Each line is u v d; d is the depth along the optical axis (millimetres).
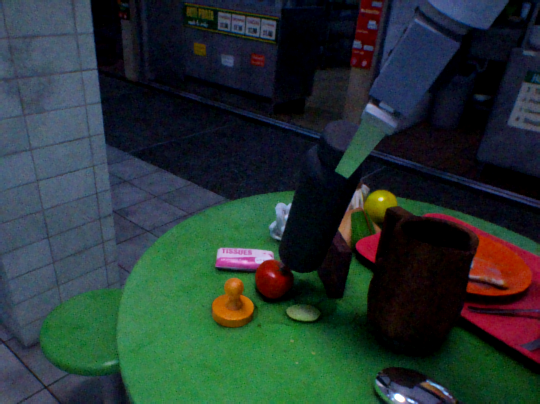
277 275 722
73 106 1417
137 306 718
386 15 3246
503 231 1013
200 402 571
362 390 604
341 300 764
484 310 749
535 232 2693
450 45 387
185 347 649
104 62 5980
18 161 1358
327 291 774
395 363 649
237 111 4427
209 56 4600
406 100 433
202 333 676
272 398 583
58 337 1080
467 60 4518
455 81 4134
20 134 1330
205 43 4571
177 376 603
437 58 397
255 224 966
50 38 1284
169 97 4718
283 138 3846
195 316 706
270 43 4068
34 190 1433
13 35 1212
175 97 4733
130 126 3851
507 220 2804
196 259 840
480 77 5362
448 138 4147
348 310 743
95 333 1102
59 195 1505
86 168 1540
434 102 4397
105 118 3991
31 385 1522
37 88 1313
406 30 401
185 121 4067
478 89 5066
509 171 3529
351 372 629
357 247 866
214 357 636
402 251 599
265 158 3426
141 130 3783
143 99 4589
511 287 786
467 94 4216
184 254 851
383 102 444
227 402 573
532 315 754
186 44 4745
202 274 801
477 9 367
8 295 1551
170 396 575
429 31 386
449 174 3381
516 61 2921
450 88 4190
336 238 754
